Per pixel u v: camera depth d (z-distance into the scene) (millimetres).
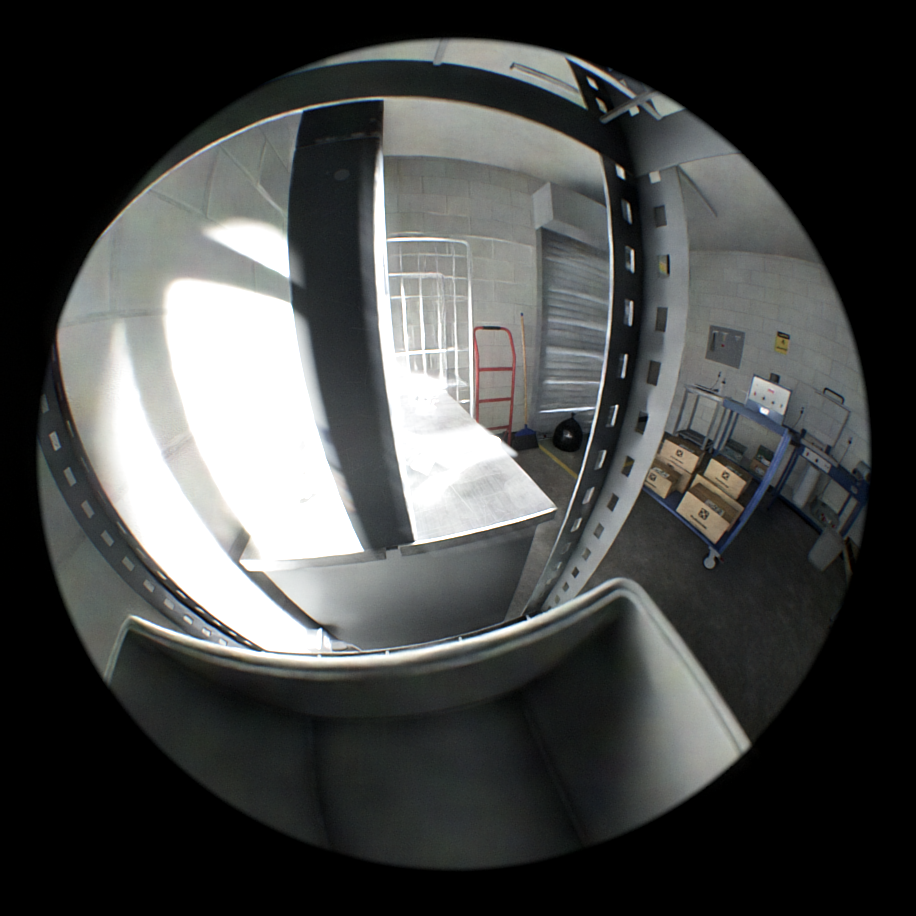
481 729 151
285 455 534
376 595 410
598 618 94
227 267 225
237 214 180
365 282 158
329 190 99
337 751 105
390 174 921
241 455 342
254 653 56
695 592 693
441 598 474
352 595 393
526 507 387
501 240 1423
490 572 463
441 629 590
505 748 124
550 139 558
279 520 356
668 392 105
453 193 1123
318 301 154
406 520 299
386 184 970
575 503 179
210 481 246
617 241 80
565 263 1597
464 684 93
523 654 83
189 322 175
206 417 245
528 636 76
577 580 221
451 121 486
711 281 1255
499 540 409
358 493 259
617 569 977
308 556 292
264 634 259
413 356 1786
